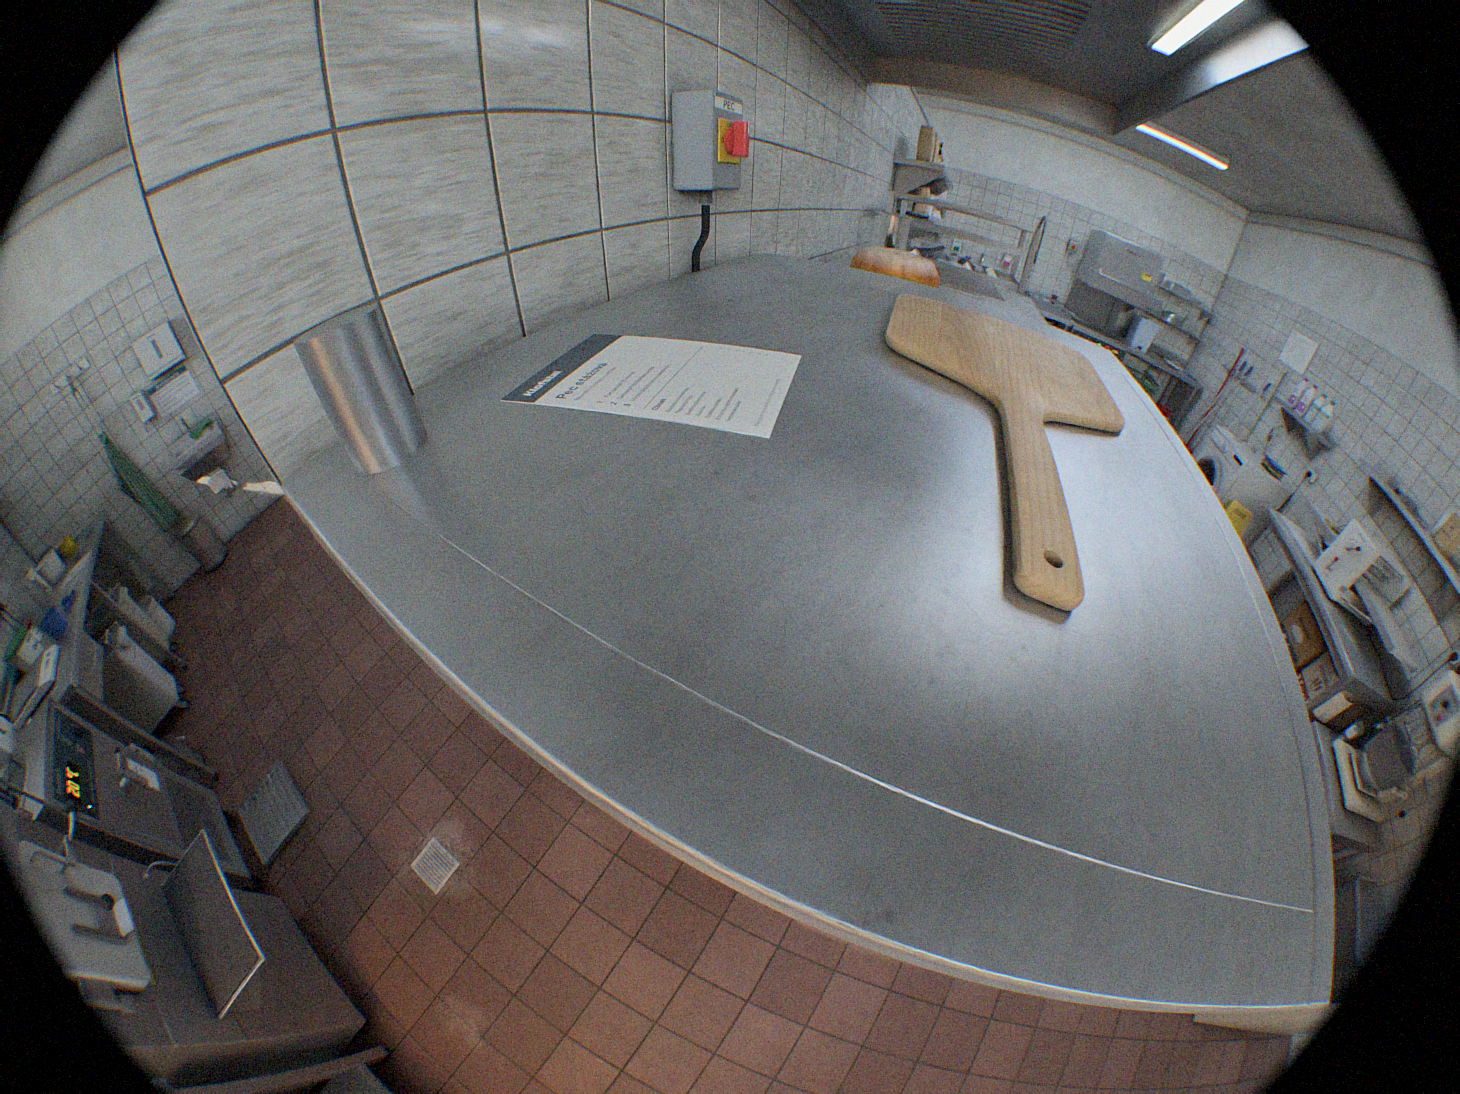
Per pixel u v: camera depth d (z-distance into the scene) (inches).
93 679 22.56
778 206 31.37
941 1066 24.55
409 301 11.52
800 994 33.78
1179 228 85.16
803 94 25.87
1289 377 55.00
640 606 6.69
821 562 7.36
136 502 53.54
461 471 9.25
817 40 22.99
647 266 21.59
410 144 8.41
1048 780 4.49
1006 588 6.92
